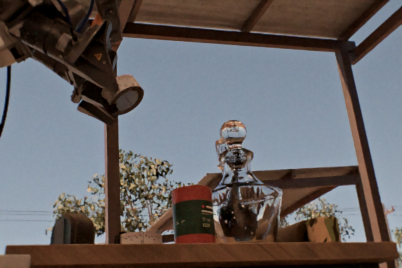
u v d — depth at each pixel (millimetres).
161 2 3913
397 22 4158
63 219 751
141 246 679
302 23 4456
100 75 846
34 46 902
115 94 844
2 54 1060
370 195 4106
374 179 4166
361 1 4306
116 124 3575
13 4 873
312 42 4541
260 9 4085
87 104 1084
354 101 4420
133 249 674
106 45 855
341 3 4269
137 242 740
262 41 4346
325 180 5587
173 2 3943
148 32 3984
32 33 890
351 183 5692
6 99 1176
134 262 668
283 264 774
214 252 710
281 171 5384
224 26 4332
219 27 4323
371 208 4086
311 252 762
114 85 843
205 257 703
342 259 779
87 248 654
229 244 723
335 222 853
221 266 744
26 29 893
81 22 968
